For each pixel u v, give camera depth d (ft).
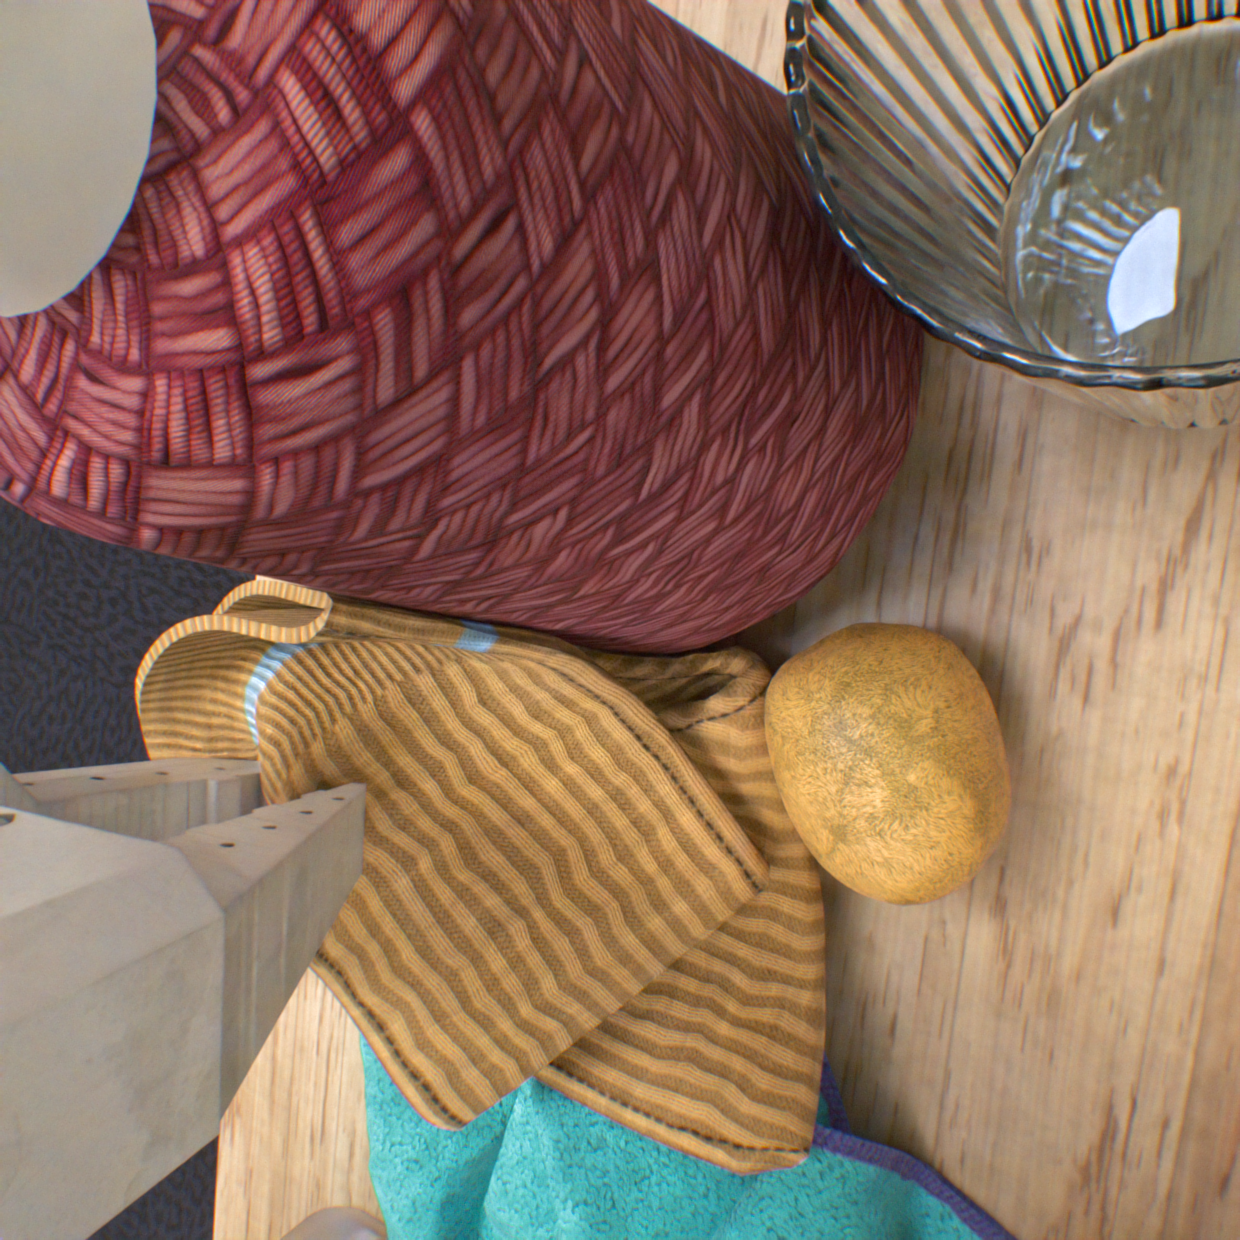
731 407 0.433
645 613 0.549
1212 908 0.609
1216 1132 0.613
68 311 0.287
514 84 0.294
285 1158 0.949
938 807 0.534
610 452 0.390
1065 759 0.640
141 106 0.265
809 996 0.648
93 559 4.870
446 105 0.273
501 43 0.291
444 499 0.351
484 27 0.286
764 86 0.494
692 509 0.461
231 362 0.273
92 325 0.285
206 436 0.286
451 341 0.300
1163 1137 0.626
